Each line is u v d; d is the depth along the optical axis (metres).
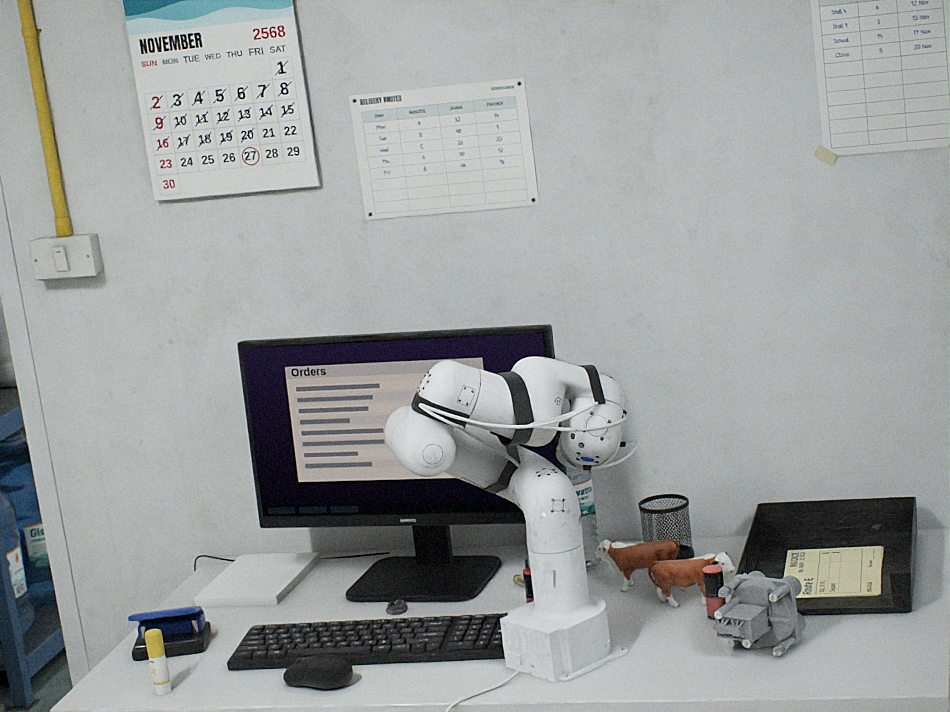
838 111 3.052
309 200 3.309
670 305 3.199
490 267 3.259
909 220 3.070
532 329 3.055
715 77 3.089
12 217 3.455
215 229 3.365
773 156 3.097
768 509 3.208
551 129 3.175
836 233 3.103
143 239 3.403
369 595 3.175
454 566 3.259
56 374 3.511
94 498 3.555
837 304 3.131
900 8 2.991
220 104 3.289
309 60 3.248
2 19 3.366
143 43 3.297
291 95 3.254
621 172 3.164
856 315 3.128
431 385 2.693
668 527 3.145
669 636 2.872
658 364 3.229
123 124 3.359
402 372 3.139
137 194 3.385
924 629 2.776
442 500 3.158
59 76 3.366
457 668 2.857
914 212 3.065
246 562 3.407
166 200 3.374
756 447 3.223
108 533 3.566
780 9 3.038
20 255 3.470
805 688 2.632
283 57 3.242
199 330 3.420
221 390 3.438
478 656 2.875
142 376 3.470
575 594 2.788
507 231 3.236
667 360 3.224
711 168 3.126
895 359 3.130
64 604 3.621
